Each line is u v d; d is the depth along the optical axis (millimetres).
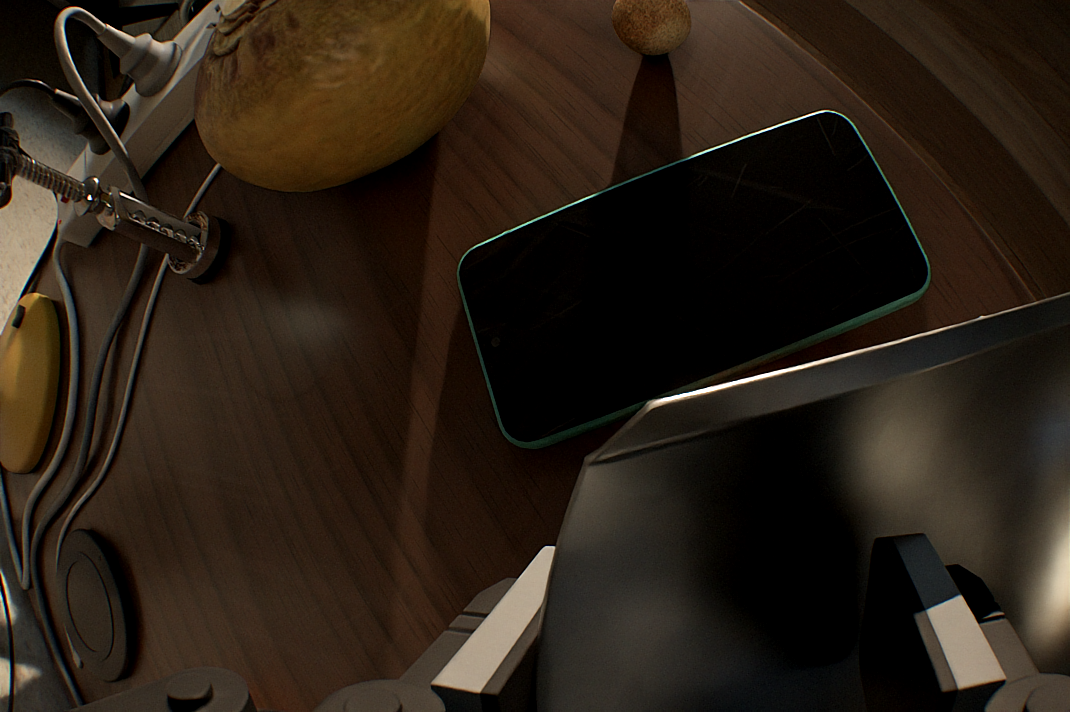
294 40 148
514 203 222
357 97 160
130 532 263
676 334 186
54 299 330
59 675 279
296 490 231
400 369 225
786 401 50
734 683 65
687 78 210
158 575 252
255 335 251
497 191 225
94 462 282
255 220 265
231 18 155
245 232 266
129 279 295
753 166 187
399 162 243
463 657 54
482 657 54
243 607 232
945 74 847
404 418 221
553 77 228
